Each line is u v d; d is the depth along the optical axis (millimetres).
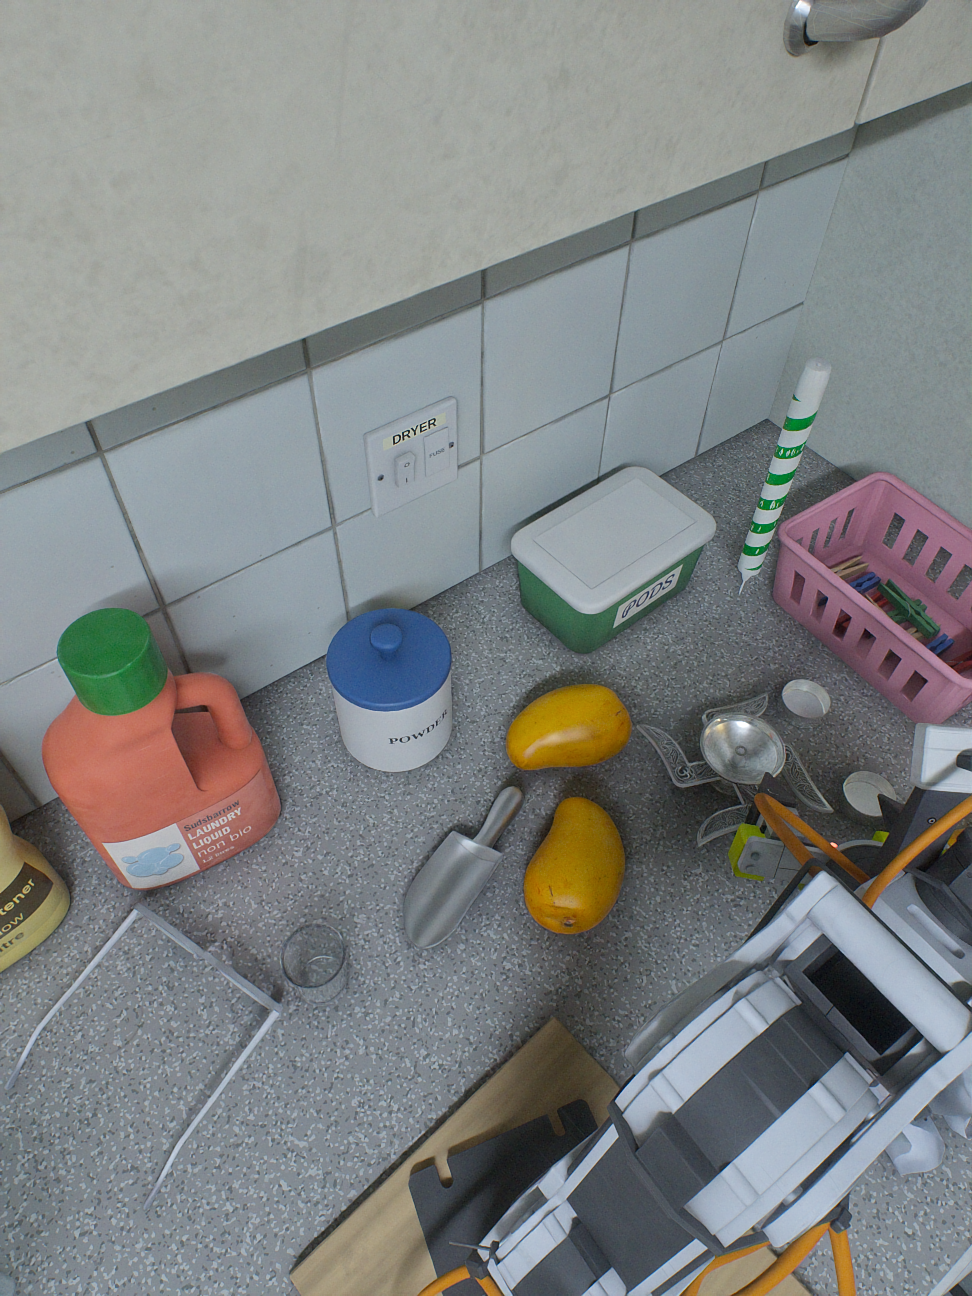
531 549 855
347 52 217
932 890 536
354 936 719
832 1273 589
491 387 784
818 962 393
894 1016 467
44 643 672
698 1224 316
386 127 235
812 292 984
